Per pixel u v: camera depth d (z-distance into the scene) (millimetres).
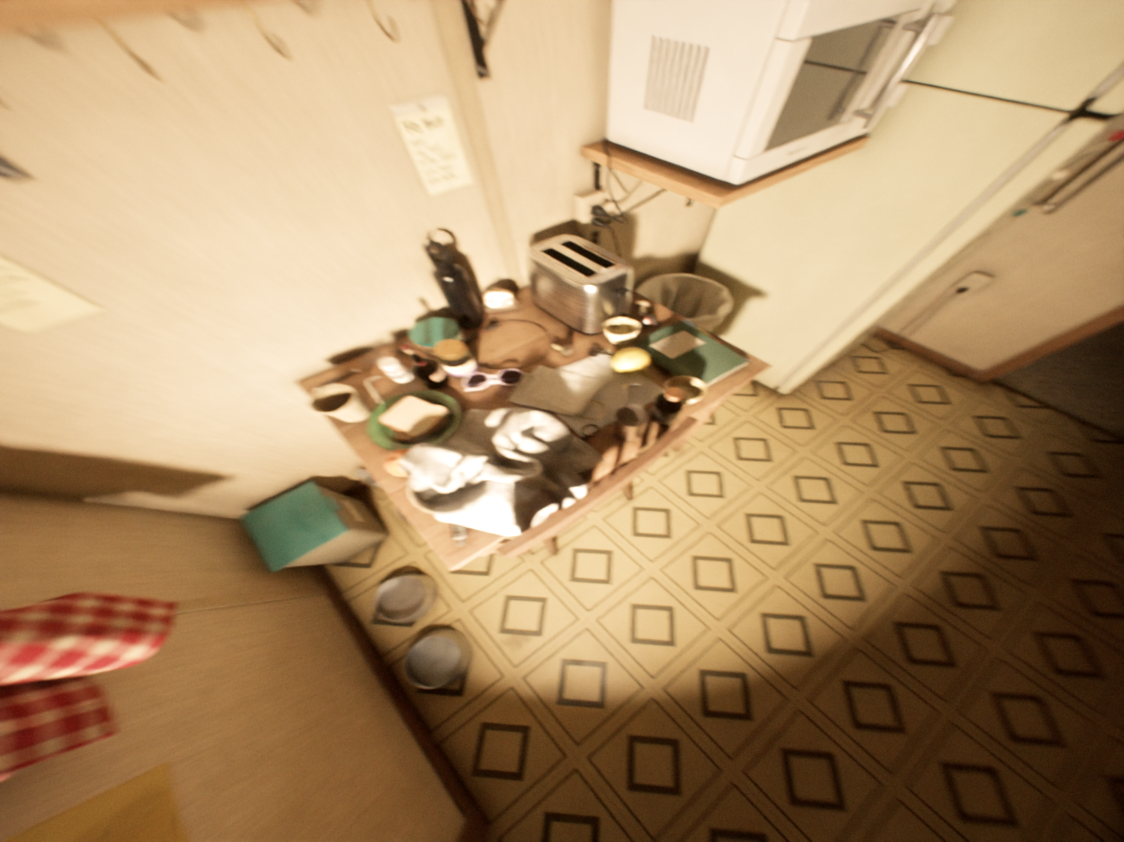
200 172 518
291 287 710
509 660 1153
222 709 695
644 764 1015
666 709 1080
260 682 796
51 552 685
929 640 1165
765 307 1387
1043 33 609
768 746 1032
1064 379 1735
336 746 813
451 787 961
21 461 683
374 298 831
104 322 590
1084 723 1048
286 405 930
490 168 741
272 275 675
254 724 717
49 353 582
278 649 899
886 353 1844
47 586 638
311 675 913
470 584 1277
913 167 832
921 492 1437
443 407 791
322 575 1274
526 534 530
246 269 644
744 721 1062
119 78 422
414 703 1097
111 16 298
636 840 936
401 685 1122
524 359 909
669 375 874
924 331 1741
